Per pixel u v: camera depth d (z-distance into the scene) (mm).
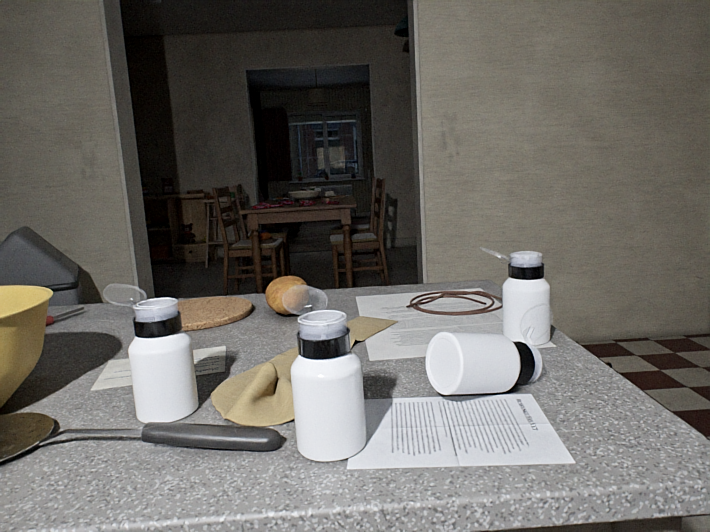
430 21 2626
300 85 10424
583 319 2908
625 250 2855
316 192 4698
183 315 862
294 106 11024
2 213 2689
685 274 2891
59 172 2668
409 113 6562
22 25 2551
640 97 2728
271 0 5262
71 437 490
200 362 668
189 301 959
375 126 6570
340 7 5605
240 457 439
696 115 2754
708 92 2738
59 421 525
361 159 11378
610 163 2776
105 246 2737
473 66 2669
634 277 2882
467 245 2815
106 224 2719
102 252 2741
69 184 2680
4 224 2698
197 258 6439
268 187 11269
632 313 2914
